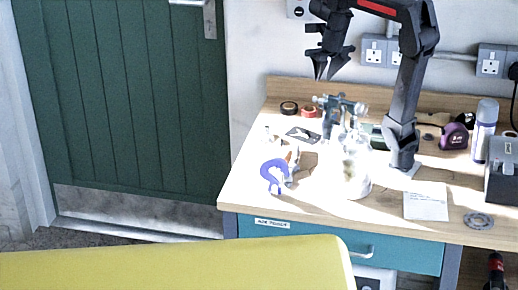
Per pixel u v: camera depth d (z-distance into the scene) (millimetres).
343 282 931
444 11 2080
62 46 2684
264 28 2244
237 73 2349
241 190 1935
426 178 1960
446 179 1954
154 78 2659
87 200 3036
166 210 2959
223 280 937
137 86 2696
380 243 1866
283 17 2210
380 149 2076
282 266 955
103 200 3014
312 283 930
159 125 2763
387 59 2152
